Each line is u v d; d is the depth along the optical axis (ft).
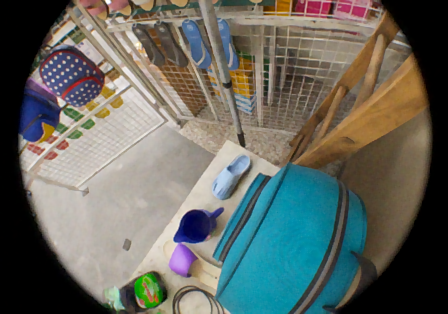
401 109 0.695
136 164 5.387
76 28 2.509
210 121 4.956
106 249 4.469
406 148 1.758
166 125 5.772
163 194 4.841
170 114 5.122
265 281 0.650
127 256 4.309
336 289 0.579
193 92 5.118
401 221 1.254
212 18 0.914
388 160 2.084
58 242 4.768
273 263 0.661
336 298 0.569
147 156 5.429
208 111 5.690
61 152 6.255
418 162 1.400
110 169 5.494
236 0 1.915
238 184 2.121
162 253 1.950
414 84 0.566
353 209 0.768
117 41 2.940
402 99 0.656
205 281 1.703
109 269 4.228
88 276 4.205
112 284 4.048
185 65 2.902
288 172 0.935
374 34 1.460
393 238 1.235
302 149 2.844
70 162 5.955
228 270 0.741
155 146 5.522
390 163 1.995
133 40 8.319
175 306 1.690
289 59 5.333
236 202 2.042
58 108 3.006
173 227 2.052
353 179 3.020
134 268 4.156
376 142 2.792
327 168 4.328
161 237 2.027
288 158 3.684
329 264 0.606
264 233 0.719
